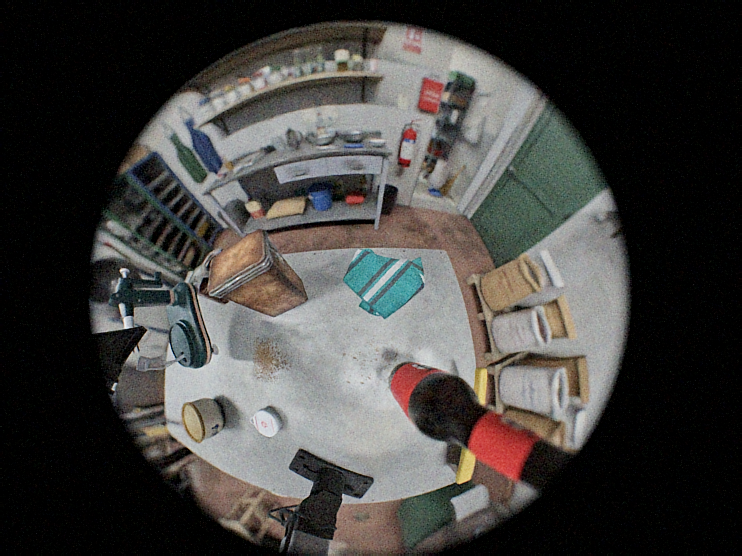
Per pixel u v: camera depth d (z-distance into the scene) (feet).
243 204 4.378
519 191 2.401
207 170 2.338
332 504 0.228
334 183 4.046
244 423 0.584
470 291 3.898
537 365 1.829
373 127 2.515
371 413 0.696
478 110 1.993
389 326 0.926
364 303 0.981
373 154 2.224
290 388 0.743
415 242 4.621
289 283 0.701
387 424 0.661
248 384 0.720
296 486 0.398
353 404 0.721
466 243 4.784
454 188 5.911
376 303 0.947
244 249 0.475
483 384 0.534
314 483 0.362
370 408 0.710
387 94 1.542
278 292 0.696
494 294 2.912
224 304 0.946
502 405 2.068
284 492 0.350
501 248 3.918
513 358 2.620
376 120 2.301
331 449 0.577
